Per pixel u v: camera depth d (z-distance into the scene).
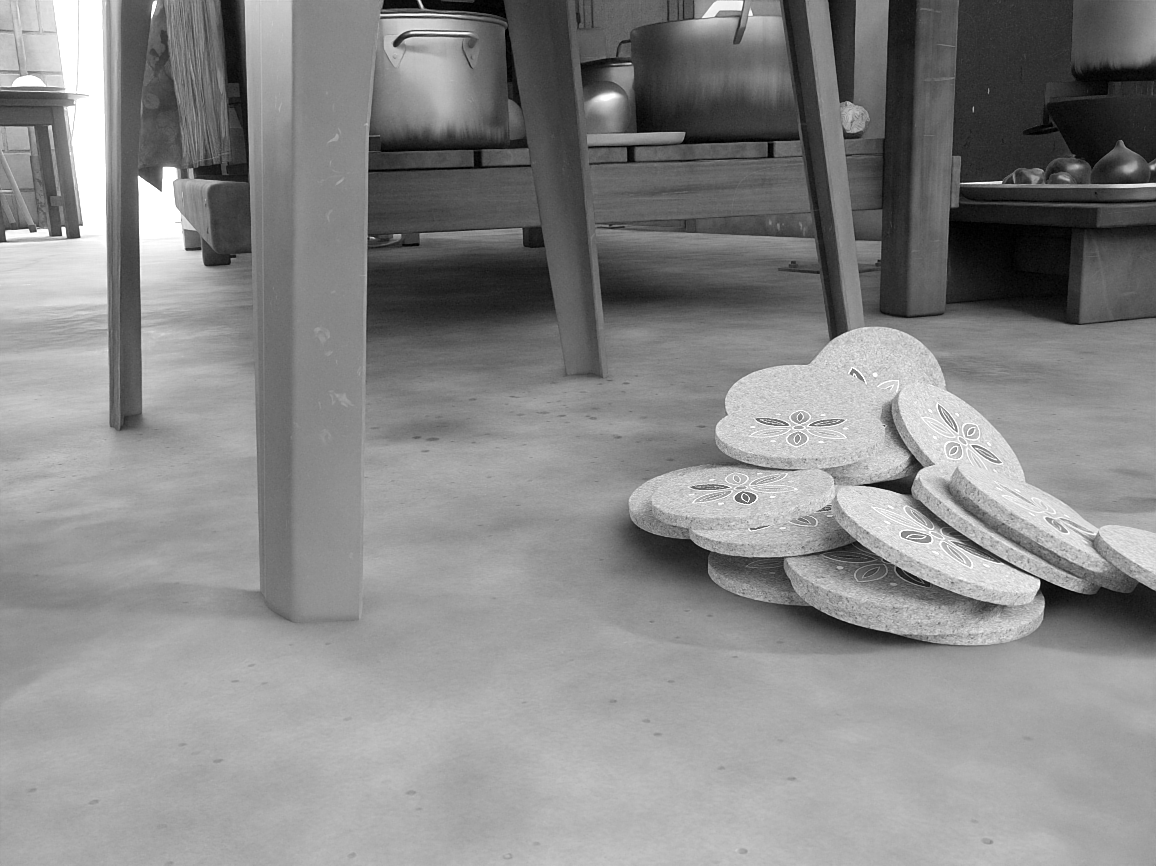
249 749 0.426
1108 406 0.942
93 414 1.039
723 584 0.570
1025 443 0.832
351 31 0.500
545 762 0.410
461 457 0.844
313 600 0.542
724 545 0.544
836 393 0.720
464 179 1.310
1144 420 0.890
